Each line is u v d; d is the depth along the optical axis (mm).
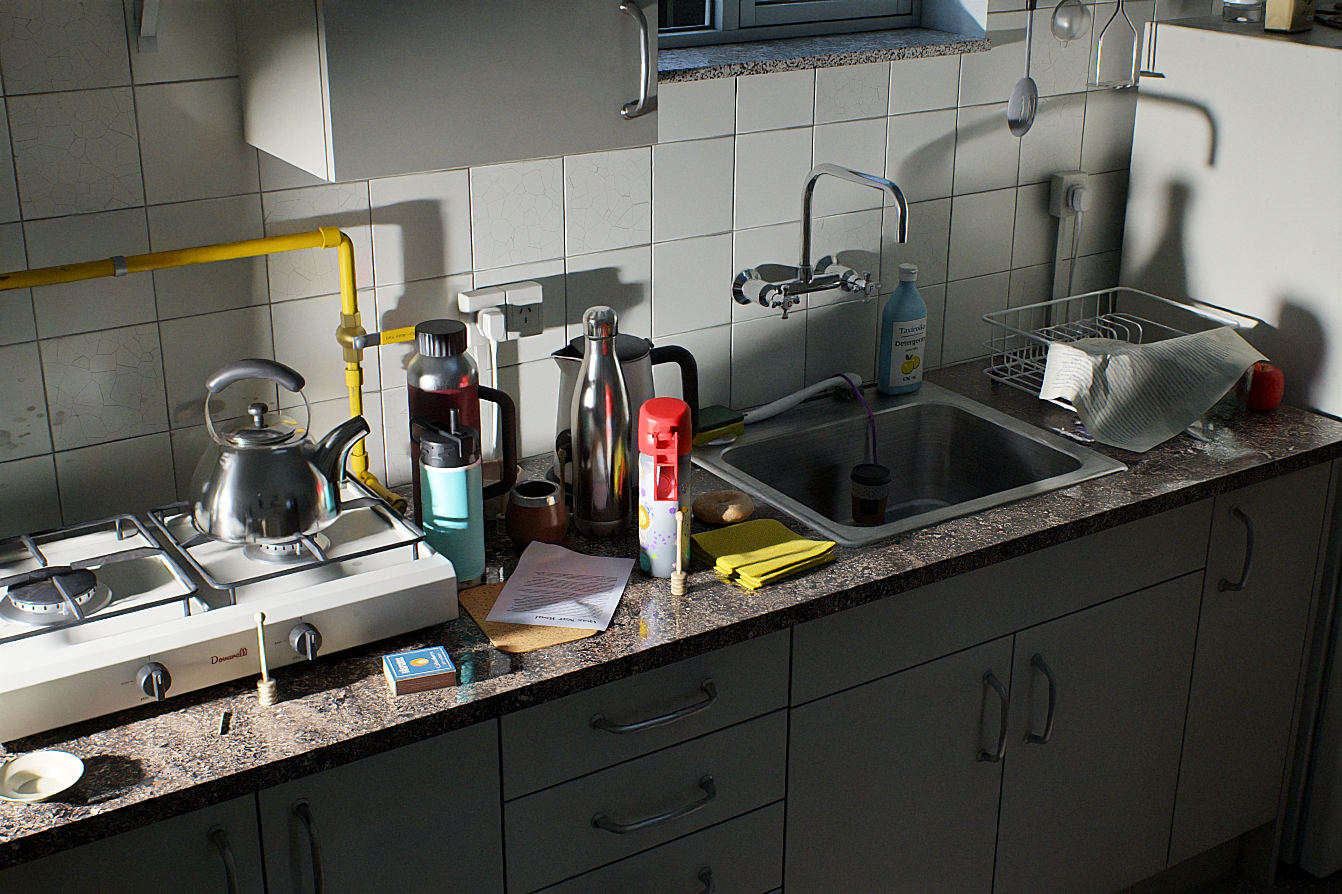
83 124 2054
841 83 2667
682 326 2643
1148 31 2931
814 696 2232
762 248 2682
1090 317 3154
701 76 2498
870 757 2330
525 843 2036
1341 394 2744
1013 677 2447
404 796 1916
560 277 2493
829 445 2708
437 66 1958
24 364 2104
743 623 2067
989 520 2350
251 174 2188
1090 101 2981
